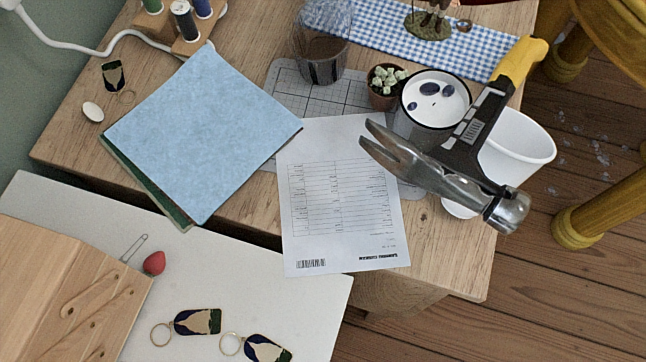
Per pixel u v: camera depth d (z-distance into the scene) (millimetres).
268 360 484
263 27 665
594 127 1439
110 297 430
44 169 650
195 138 583
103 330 435
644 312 1216
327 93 615
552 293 1237
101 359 448
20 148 597
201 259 530
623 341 1187
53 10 584
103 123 602
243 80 619
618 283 1246
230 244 537
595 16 771
